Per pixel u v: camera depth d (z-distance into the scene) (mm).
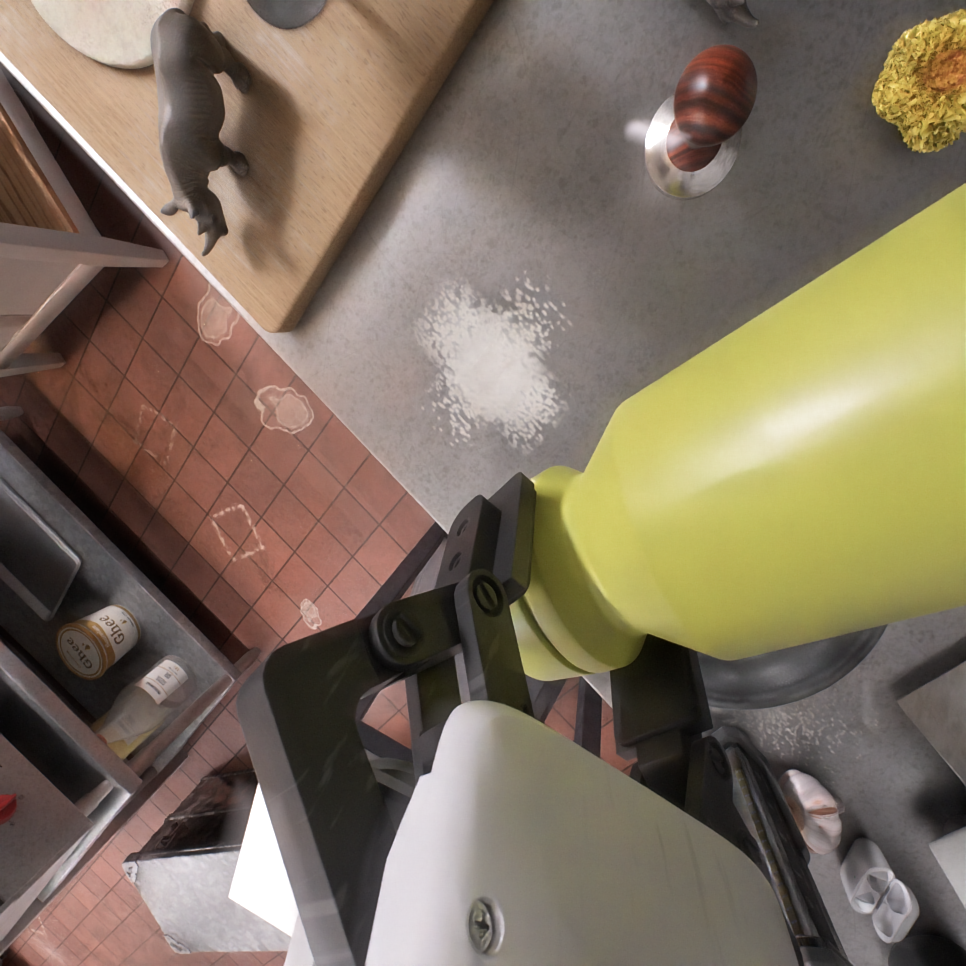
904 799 406
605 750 1547
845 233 312
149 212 423
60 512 1618
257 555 1665
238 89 351
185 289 1452
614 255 347
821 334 95
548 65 325
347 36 327
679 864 92
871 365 87
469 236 366
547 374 381
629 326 357
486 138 346
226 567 1713
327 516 1554
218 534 1680
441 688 115
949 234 86
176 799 2151
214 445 1582
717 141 245
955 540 85
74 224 1203
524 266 363
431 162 359
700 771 130
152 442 1639
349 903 68
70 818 1135
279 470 1549
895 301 88
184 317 1479
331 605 1649
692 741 143
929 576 90
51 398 1690
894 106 268
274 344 429
